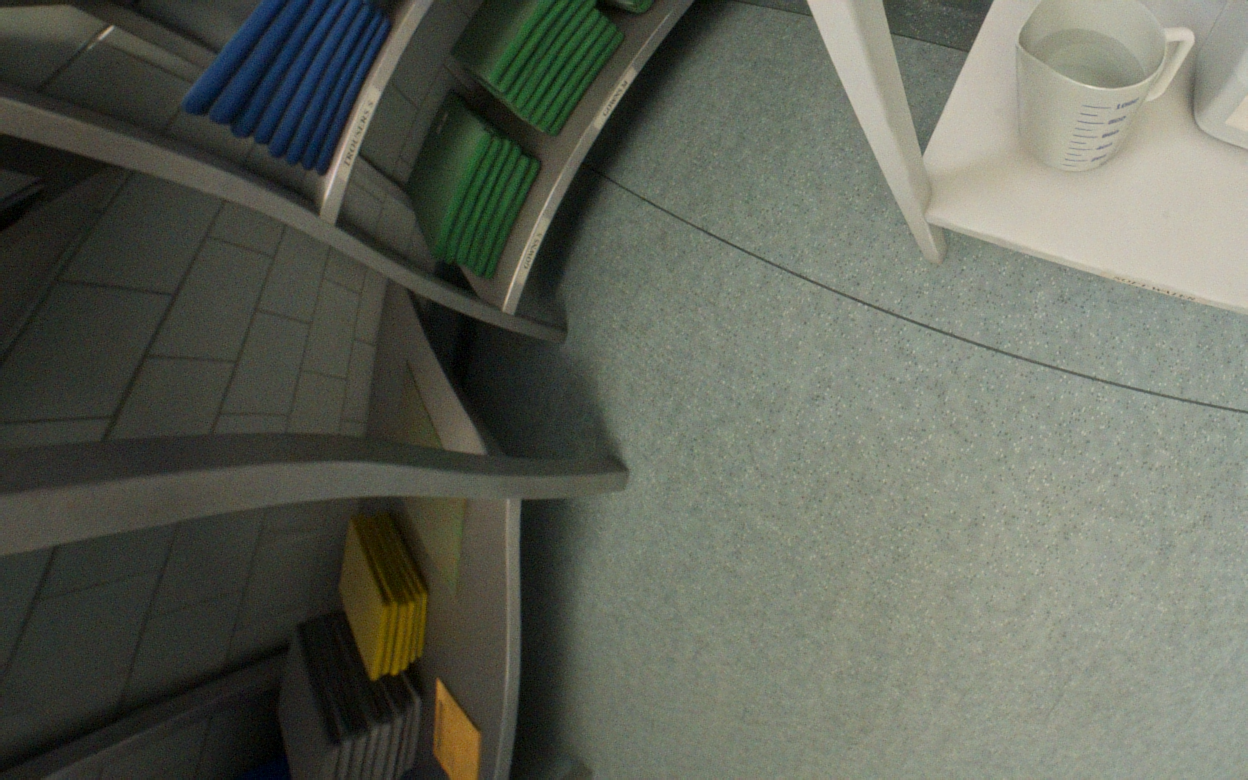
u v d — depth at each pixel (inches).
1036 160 17.19
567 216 23.65
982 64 19.30
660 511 15.84
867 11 7.64
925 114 27.36
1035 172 16.96
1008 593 15.31
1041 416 19.62
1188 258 15.38
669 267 22.54
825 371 20.44
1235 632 12.76
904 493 17.77
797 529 16.50
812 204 24.60
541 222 17.68
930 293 22.44
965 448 18.89
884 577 15.58
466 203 13.52
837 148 26.26
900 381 20.36
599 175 25.18
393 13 7.56
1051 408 19.80
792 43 30.13
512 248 16.55
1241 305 14.52
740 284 22.33
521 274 16.33
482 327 18.88
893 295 22.36
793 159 25.90
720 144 26.35
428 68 14.48
